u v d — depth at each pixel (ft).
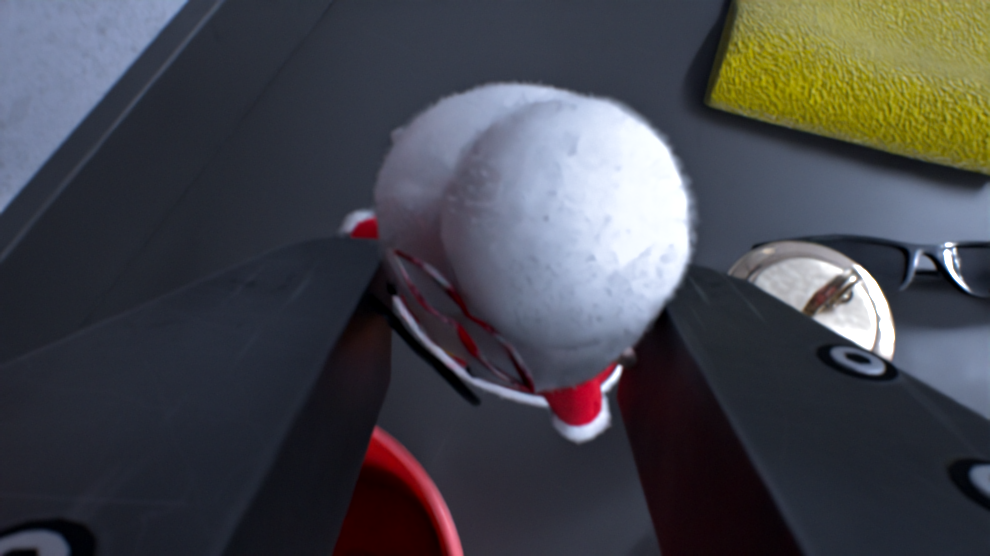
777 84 1.024
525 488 0.873
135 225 1.002
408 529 0.836
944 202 1.001
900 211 0.999
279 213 1.048
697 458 0.211
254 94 1.121
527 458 0.887
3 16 0.747
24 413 0.165
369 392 0.281
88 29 0.848
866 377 0.218
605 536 0.846
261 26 1.065
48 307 0.919
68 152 0.873
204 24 0.955
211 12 0.959
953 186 1.011
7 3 0.745
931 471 0.172
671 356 0.250
